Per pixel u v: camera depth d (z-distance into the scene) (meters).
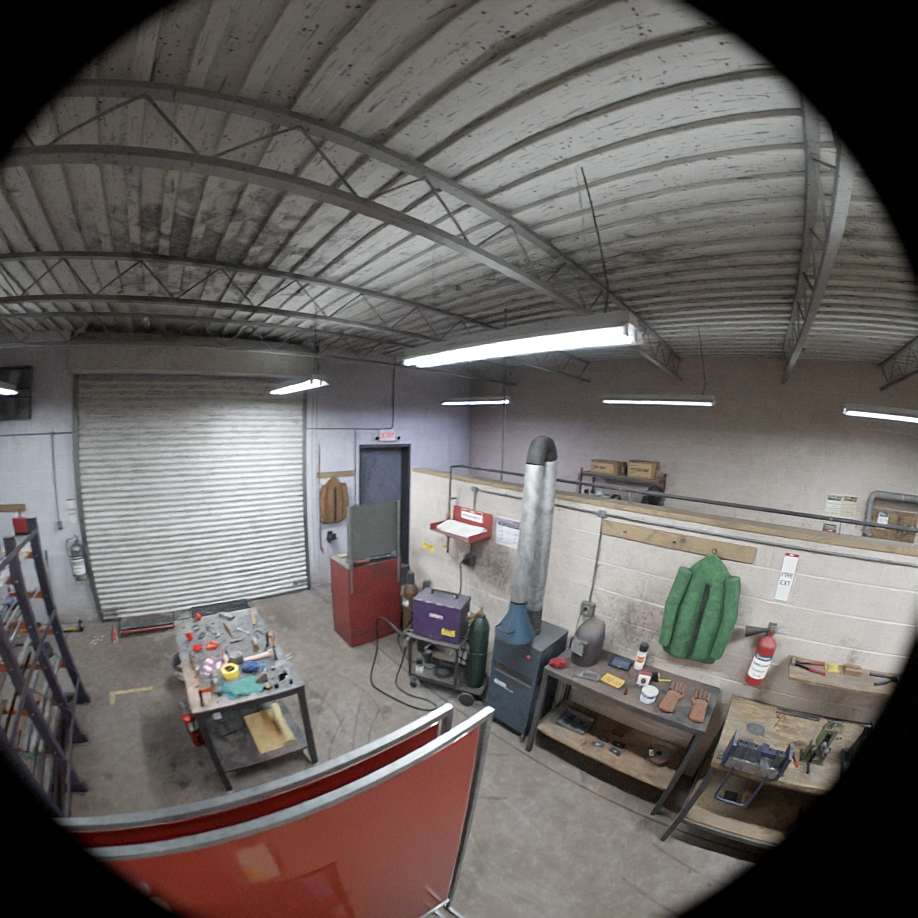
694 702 1.541
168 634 3.383
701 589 1.748
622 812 1.497
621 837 1.288
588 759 2.085
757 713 1.284
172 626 3.453
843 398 2.500
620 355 4.721
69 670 1.818
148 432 3.610
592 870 1.092
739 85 0.427
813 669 1.062
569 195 1.353
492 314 3.520
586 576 2.511
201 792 1.525
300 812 0.454
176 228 1.540
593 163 1.085
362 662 3.522
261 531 4.691
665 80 0.572
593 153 1.038
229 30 0.443
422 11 0.490
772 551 1.491
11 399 2.392
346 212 1.669
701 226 1.339
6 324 1.945
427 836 0.724
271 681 1.975
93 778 1.188
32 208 0.786
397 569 4.115
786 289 1.590
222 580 4.348
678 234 1.453
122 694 2.191
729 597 1.583
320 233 1.887
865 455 2.278
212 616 2.641
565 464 5.890
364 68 0.714
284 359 4.315
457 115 0.953
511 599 2.374
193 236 1.623
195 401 3.975
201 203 1.318
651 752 1.714
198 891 0.284
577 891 0.962
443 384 6.693
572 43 0.544
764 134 0.582
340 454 5.469
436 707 2.847
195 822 0.386
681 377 4.312
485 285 2.748
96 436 3.177
